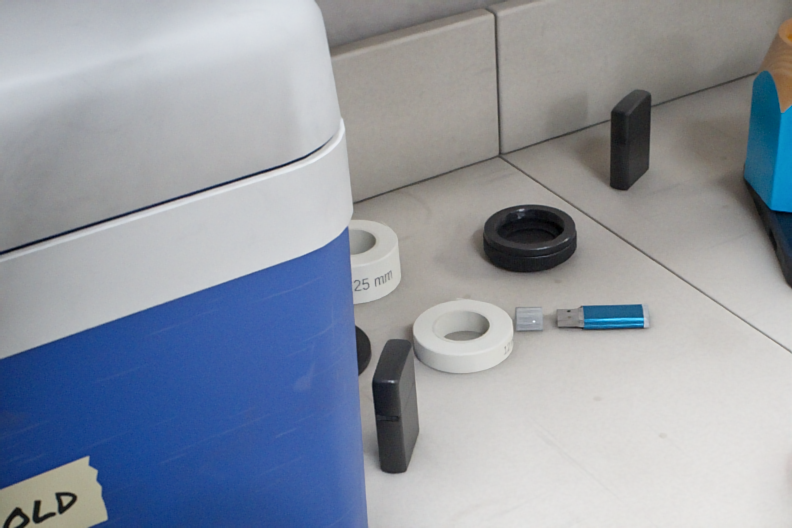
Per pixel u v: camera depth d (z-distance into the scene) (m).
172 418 0.516
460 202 0.921
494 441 0.725
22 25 0.460
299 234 0.506
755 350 0.787
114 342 0.486
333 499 0.586
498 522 0.676
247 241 0.495
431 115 0.920
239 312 0.510
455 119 0.932
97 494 0.513
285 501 0.570
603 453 0.717
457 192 0.932
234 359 0.519
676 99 1.040
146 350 0.495
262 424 0.542
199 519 0.548
